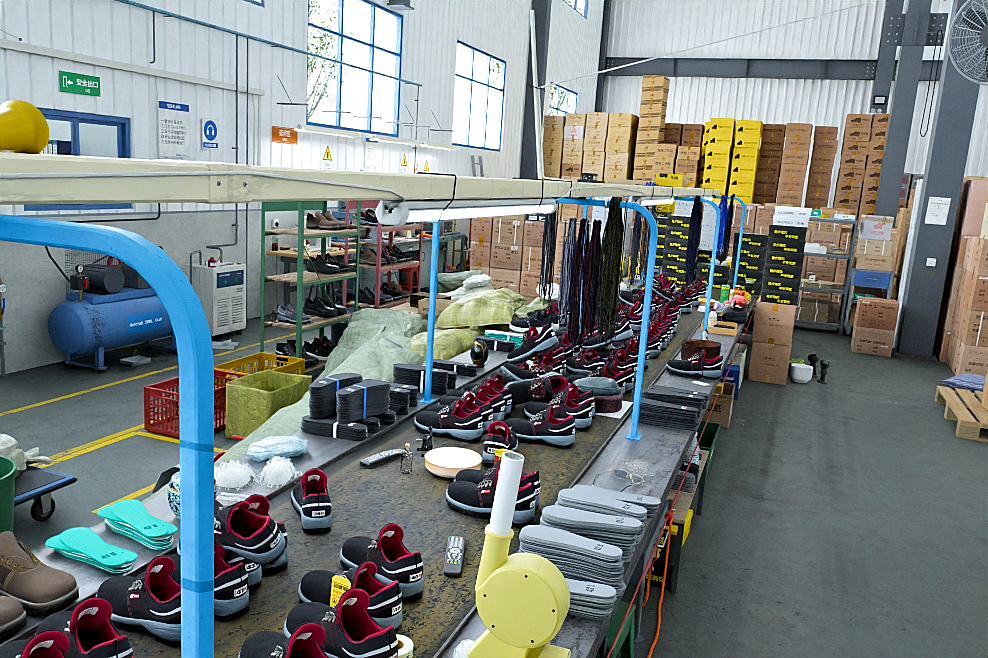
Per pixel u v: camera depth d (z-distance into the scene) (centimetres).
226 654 169.2
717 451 553.1
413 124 1214.5
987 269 808.0
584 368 421.2
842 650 321.5
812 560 398.3
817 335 1034.1
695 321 624.7
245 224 873.4
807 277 1232.0
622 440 325.6
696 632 327.1
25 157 88.9
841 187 1585.4
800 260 733.3
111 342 650.7
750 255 804.5
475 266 1016.2
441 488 264.4
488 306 587.1
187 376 76.4
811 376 768.7
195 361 75.8
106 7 673.1
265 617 183.7
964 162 879.3
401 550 202.8
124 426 525.7
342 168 1044.6
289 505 243.9
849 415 666.3
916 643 330.3
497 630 158.1
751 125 1570.4
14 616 169.0
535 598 154.3
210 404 78.1
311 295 1011.5
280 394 507.5
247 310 895.7
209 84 789.0
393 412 326.9
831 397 721.6
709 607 347.2
